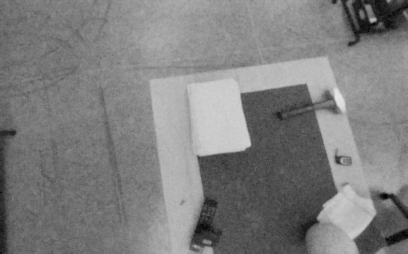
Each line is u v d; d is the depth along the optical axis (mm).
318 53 1608
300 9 1702
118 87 1426
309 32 1651
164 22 1578
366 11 1608
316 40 1637
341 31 1679
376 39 1687
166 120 655
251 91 700
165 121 654
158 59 1499
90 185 1257
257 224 596
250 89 702
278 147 658
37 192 1221
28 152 1275
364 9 1628
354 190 640
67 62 1444
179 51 1526
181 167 623
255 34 1609
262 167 639
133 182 1280
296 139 669
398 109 1539
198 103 570
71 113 1358
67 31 1504
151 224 1227
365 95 1547
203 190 610
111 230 1201
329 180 642
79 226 1193
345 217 590
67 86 1402
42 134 1310
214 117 563
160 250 1193
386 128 1492
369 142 1455
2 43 1444
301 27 1657
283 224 600
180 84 688
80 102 1381
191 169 623
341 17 1715
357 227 559
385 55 1654
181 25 1582
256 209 606
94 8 1567
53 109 1356
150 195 1268
